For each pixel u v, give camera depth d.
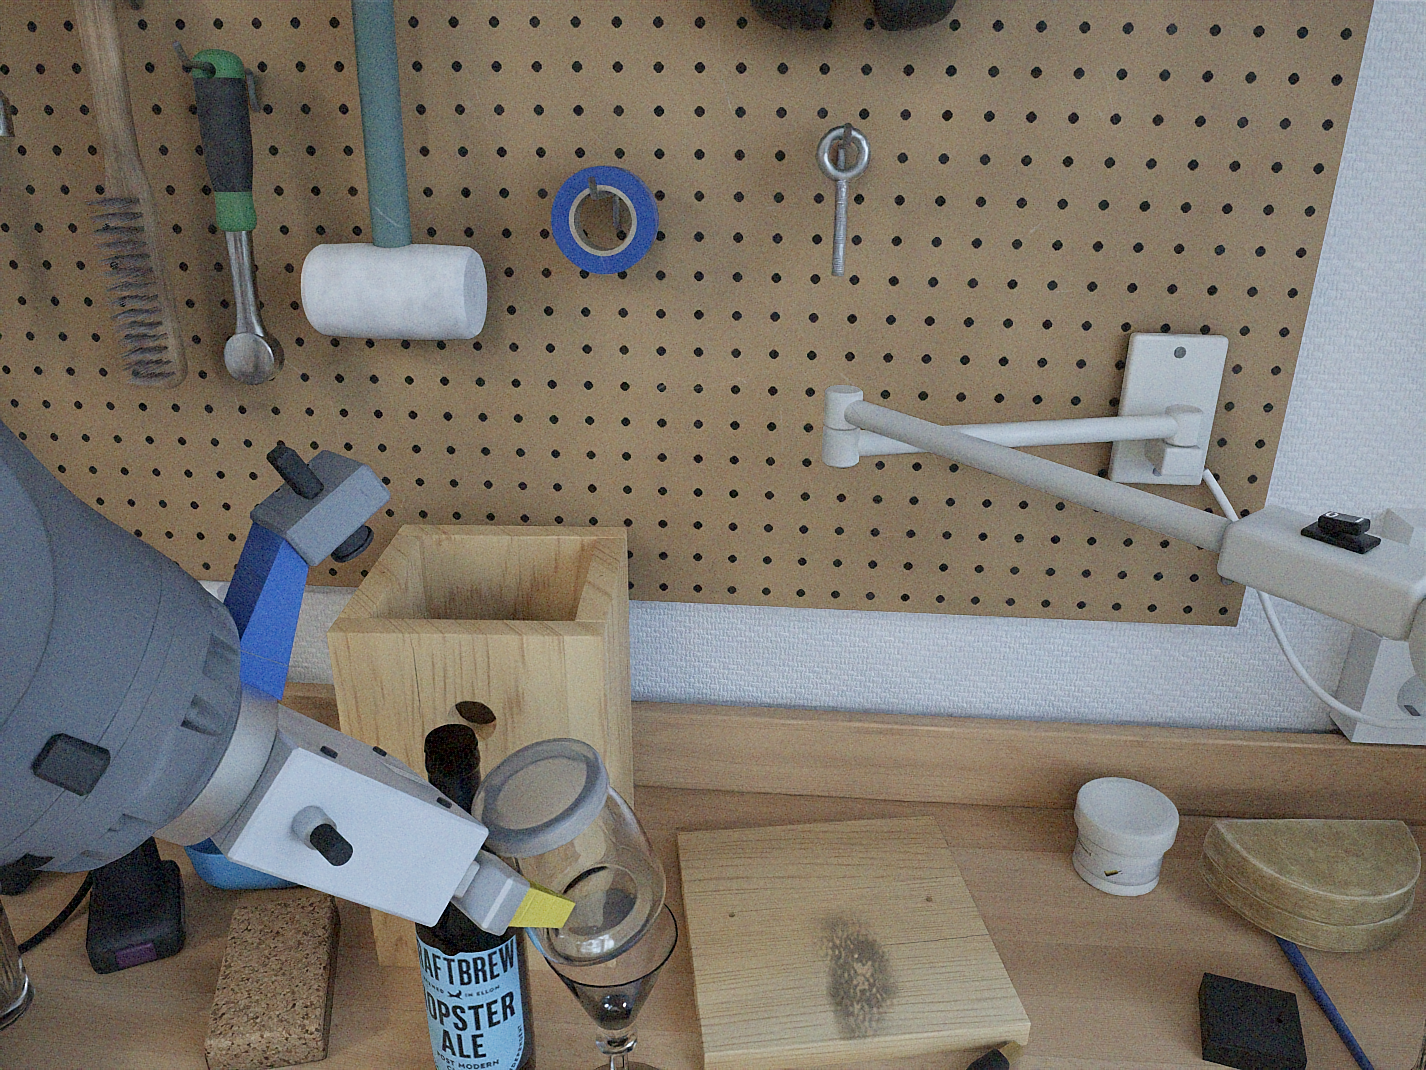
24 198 0.697
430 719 0.587
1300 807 0.792
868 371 0.698
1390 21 0.616
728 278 0.682
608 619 0.592
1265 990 0.624
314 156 0.672
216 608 0.332
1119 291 0.665
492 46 0.638
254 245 0.697
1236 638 0.781
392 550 0.665
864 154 0.603
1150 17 0.603
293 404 0.740
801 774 0.816
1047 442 0.635
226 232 0.643
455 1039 0.543
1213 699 0.802
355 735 0.592
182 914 0.678
